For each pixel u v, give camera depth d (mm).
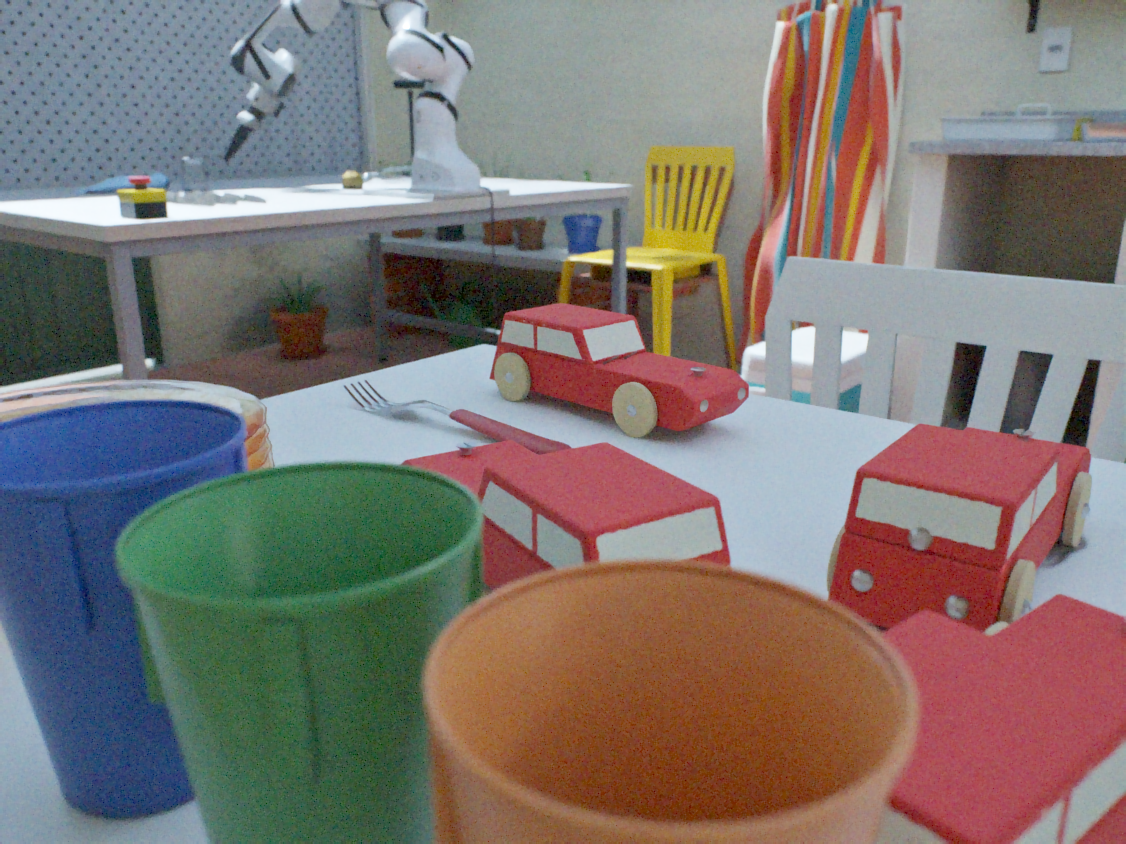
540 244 3803
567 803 194
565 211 2752
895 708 147
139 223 1808
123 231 1789
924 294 935
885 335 960
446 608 199
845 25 2999
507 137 4080
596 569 188
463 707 164
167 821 275
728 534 469
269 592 245
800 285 1014
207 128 3221
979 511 346
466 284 4130
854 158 3046
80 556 240
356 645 183
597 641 190
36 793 287
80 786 271
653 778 197
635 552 326
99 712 259
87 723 260
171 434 303
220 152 3278
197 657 183
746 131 3384
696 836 117
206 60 3178
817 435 620
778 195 3282
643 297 3835
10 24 2722
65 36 2841
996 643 247
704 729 193
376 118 4432
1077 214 2793
